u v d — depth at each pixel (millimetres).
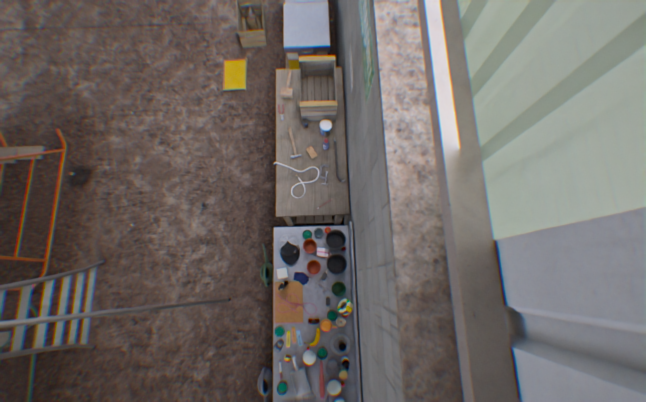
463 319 919
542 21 811
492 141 994
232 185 3786
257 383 3305
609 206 590
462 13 1147
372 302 1793
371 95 1637
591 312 636
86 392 3304
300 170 2933
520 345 891
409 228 1193
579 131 653
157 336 3418
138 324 3447
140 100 4051
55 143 3932
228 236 3650
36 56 4213
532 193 801
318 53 3391
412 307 1130
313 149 2947
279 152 2975
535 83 778
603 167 600
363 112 1926
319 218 3461
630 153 548
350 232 2625
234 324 3436
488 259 953
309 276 2720
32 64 4186
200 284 3534
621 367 620
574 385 684
